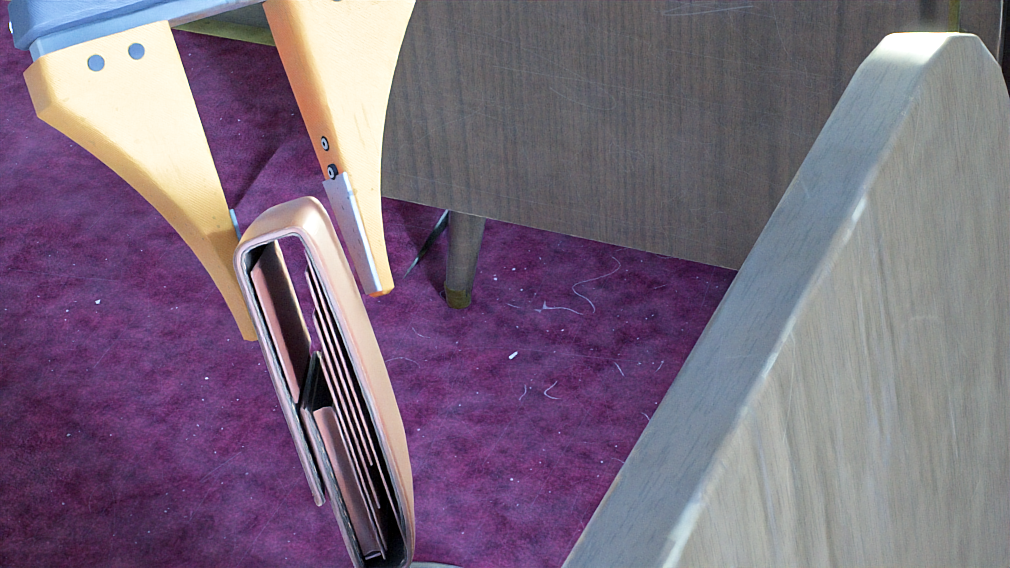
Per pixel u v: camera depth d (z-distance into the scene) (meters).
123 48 0.509
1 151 2.244
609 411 1.820
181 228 0.526
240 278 0.466
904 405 0.530
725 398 0.429
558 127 1.719
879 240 0.500
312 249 0.466
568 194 1.755
